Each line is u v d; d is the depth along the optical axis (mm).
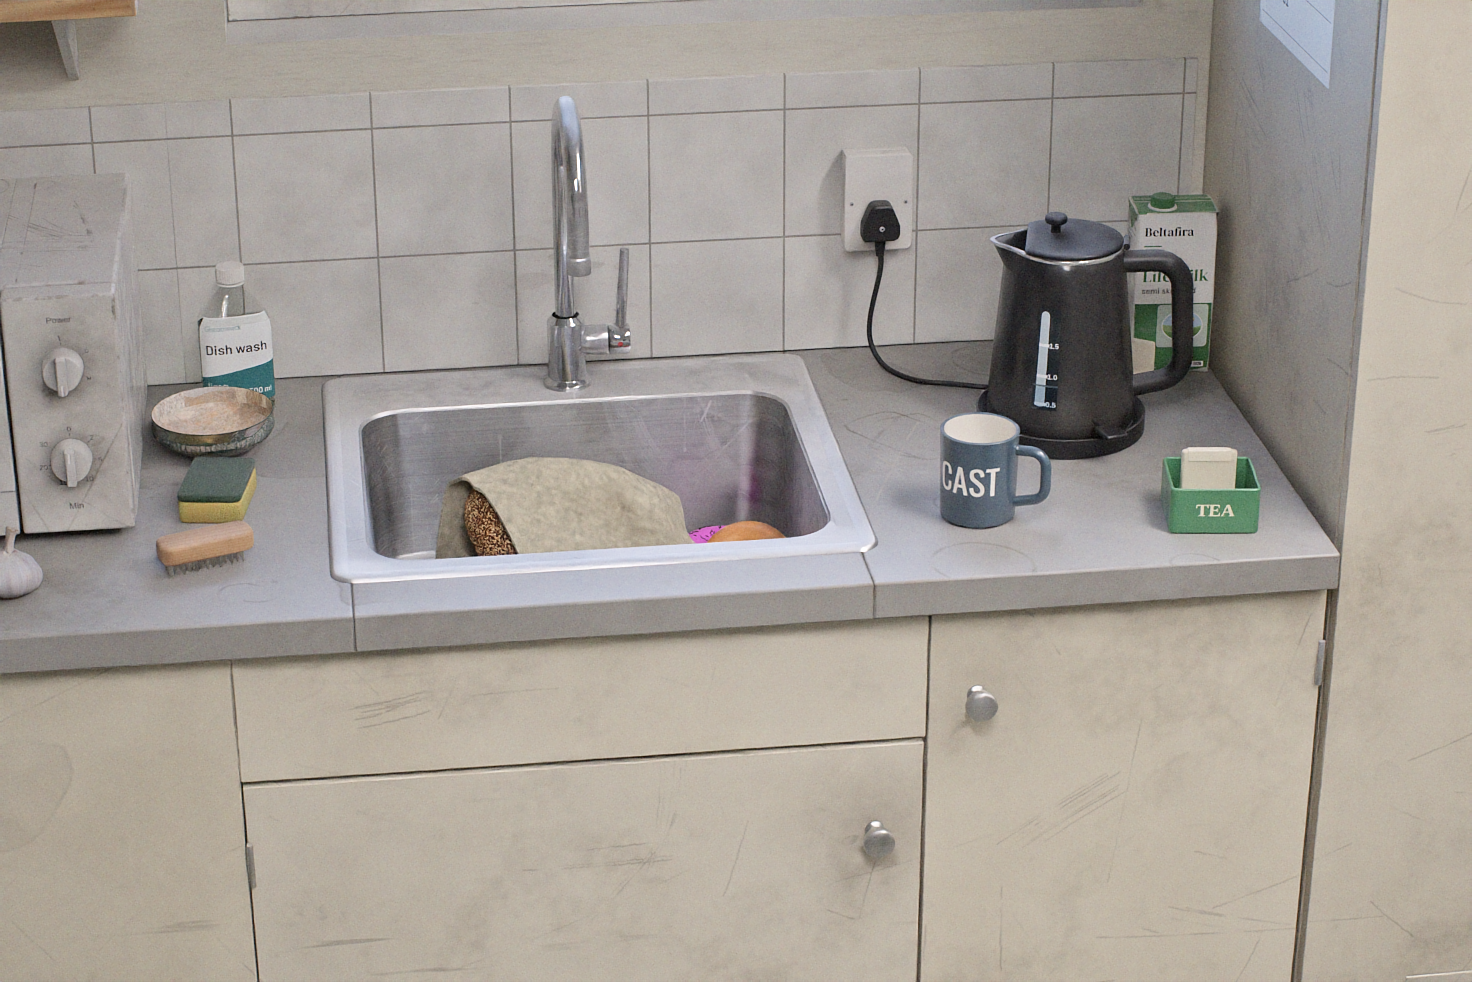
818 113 3471
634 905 3207
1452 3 2920
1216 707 3198
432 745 3098
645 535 3290
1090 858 3256
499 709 3091
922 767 3183
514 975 3224
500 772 3121
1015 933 3283
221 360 3389
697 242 3517
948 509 3171
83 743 3047
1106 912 3287
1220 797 3245
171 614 3003
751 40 3436
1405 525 3151
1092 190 3552
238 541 3085
